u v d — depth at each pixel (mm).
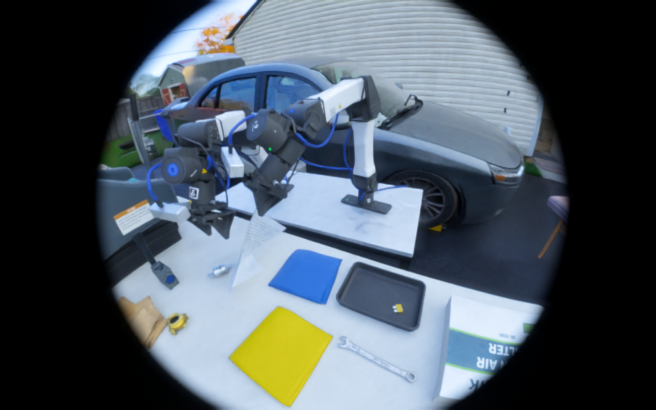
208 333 398
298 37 4475
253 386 315
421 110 1913
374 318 418
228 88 2646
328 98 456
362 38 3942
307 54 4583
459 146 1459
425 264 1495
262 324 410
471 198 1497
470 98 3623
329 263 557
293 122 400
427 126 1631
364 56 4105
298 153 436
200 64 2589
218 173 440
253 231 531
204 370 331
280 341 378
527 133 3390
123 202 464
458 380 274
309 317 435
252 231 527
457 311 384
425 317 421
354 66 2593
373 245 630
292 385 312
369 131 638
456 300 406
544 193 2371
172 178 360
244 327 414
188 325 411
